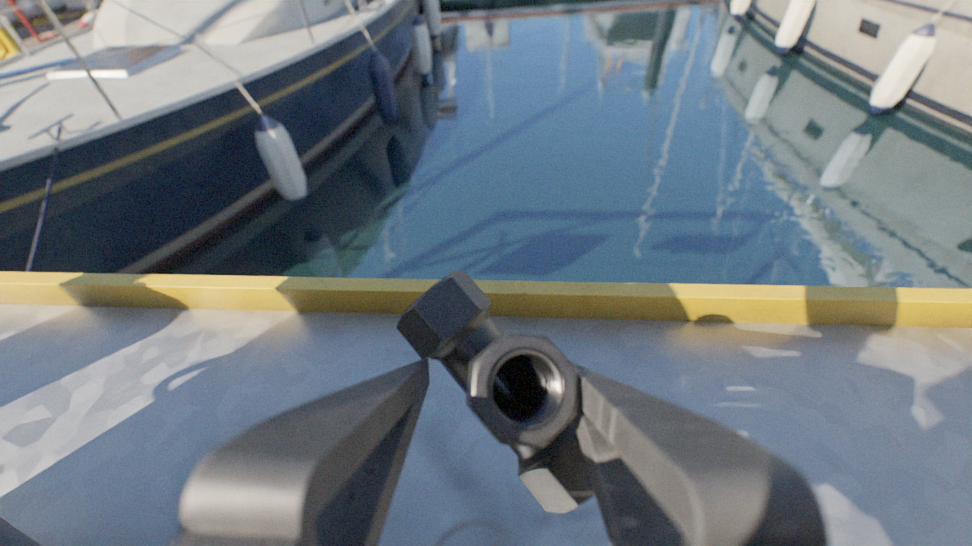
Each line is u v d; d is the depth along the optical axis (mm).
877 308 298
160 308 357
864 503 228
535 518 230
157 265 2879
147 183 2435
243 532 65
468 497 239
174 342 330
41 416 288
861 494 231
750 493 63
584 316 326
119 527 236
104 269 2560
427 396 286
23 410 292
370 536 96
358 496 102
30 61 3249
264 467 68
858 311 301
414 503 238
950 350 293
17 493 252
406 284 325
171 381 304
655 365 295
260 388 296
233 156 2879
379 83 3850
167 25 3374
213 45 3246
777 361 293
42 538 234
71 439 275
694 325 319
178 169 2556
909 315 301
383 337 324
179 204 2708
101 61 2843
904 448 247
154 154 2372
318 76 3321
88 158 2097
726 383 283
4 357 327
